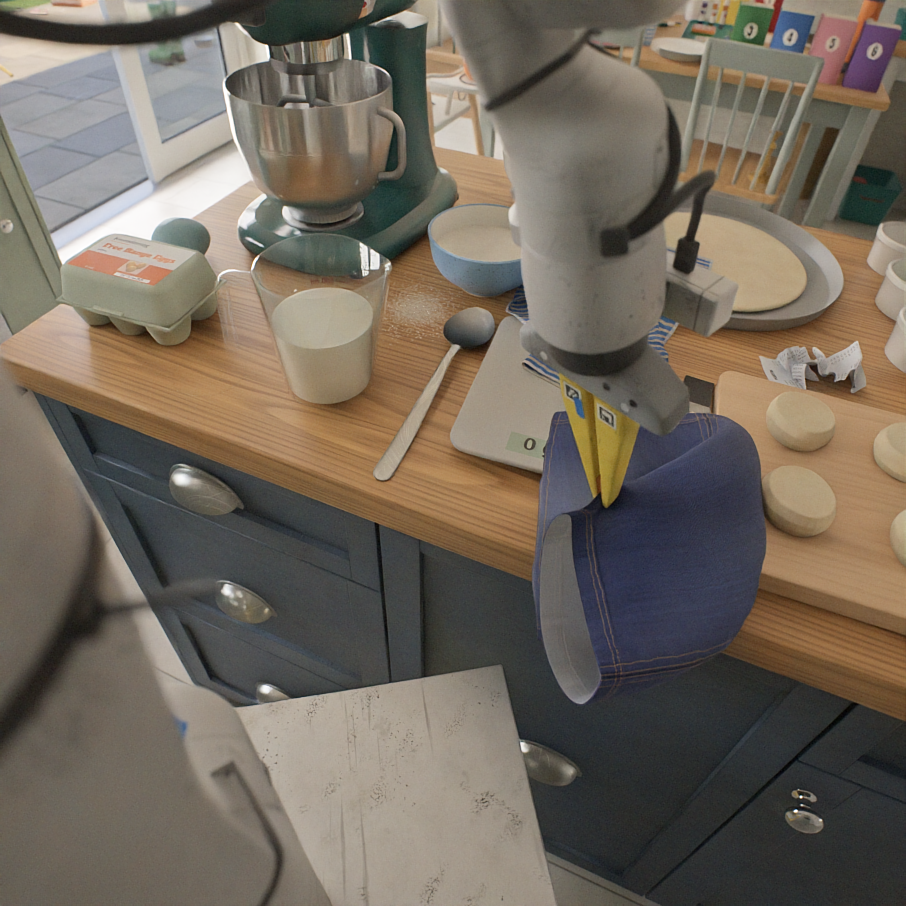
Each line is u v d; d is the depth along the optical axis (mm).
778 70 1900
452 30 222
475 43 223
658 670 444
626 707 652
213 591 103
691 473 493
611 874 972
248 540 735
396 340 696
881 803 568
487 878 475
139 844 131
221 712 251
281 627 881
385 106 709
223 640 989
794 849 705
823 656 450
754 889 818
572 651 485
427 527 540
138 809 127
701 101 2080
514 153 253
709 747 638
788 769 593
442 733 550
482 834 496
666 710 626
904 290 743
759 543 478
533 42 238
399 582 657
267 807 233
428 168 908
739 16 2092
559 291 292
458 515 528
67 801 107
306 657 894
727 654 490
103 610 101
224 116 3391
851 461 563
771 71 1911
